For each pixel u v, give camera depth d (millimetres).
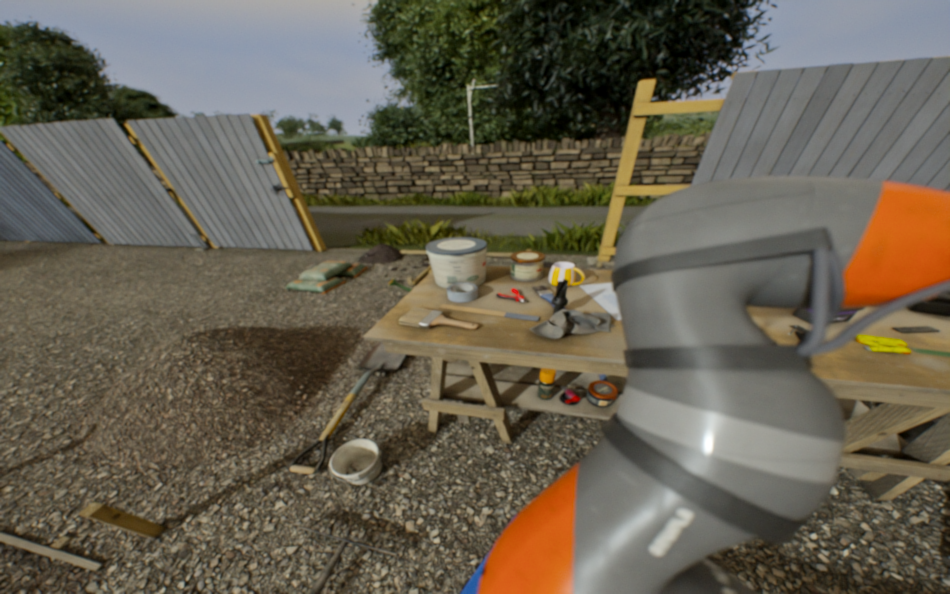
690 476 198
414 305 1111
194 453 1350
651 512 203
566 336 898
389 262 3577
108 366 1985
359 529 1078
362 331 2252
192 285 3176
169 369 1478
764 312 976
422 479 1231
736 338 215
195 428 1381
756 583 909
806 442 187
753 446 190
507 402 1250
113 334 2346
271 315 2528
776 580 913
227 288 3061
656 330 241
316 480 1244
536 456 1304
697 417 207
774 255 208
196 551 1035
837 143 2233
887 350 776
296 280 2993
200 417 1404
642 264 255
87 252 4478
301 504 1159
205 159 3430
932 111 2033
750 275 226
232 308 2664
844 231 199
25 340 2311
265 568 985
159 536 1081
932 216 188
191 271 3567
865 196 199
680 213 248
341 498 1174
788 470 185
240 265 3694
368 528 1073
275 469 1287
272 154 3235
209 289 3058
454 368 1453
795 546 986
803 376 205
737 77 2104
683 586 215
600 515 219
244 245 4205
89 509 921
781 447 187
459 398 1281
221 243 4264
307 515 1124
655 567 196
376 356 1944
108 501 1197
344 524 1088
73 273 3670
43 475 1308
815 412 193
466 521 1082
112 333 2358
